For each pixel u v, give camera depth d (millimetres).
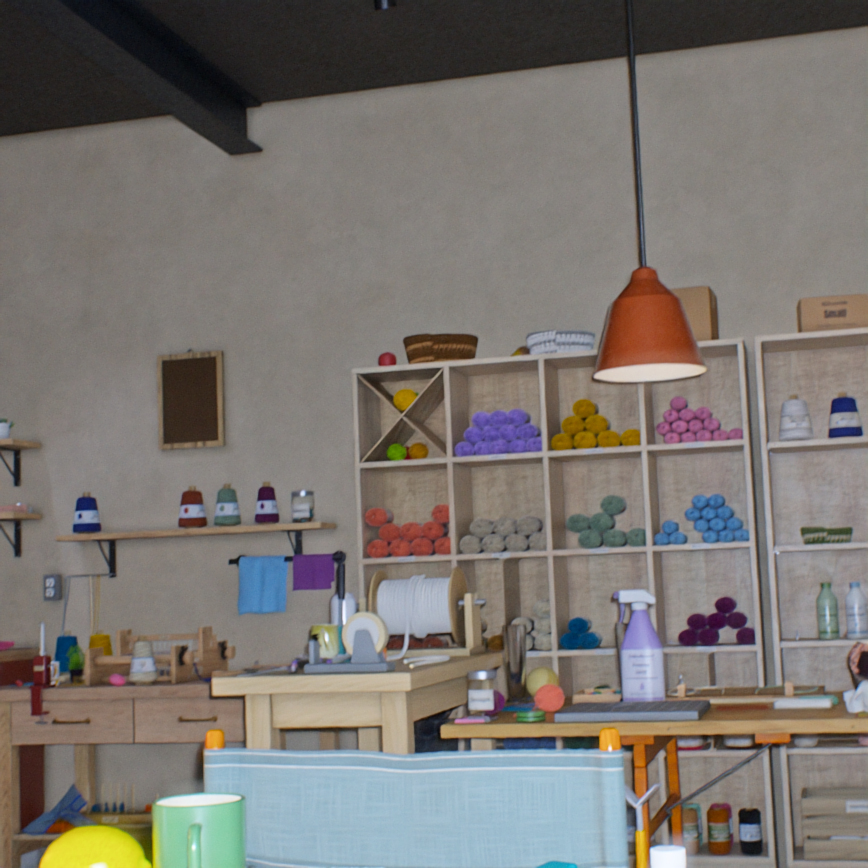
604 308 5579
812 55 5470
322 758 1917
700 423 5210
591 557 5491
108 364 6085
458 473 5440
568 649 5277
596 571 5482
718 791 5296
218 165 6043
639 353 3466
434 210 5788
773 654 5303
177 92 5255
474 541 5345
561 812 1791
